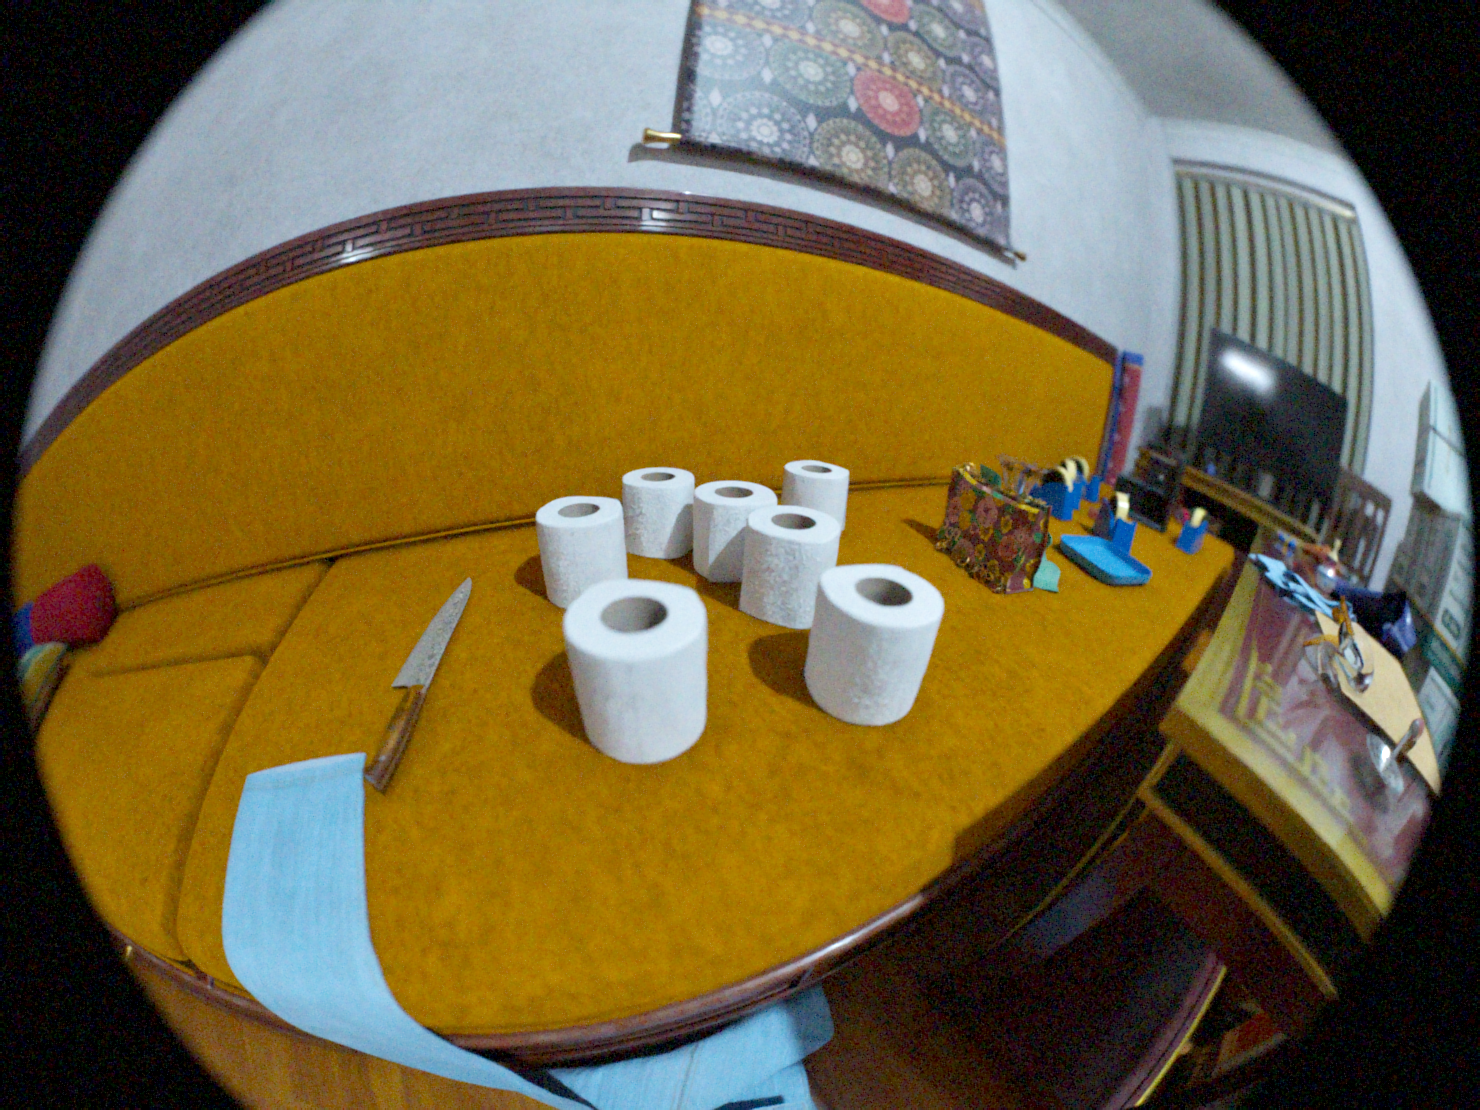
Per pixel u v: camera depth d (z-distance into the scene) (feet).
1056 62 2.120
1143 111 2.623
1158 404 5.333
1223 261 3.250
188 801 0.489
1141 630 1.668
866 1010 1.366
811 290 2.440
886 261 2.588
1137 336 4.831
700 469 2.695
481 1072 0.522
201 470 1.228
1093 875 0.756
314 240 1.169
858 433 3.038
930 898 0.954
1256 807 0.336
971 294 2.966
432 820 0.814
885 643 1.091
